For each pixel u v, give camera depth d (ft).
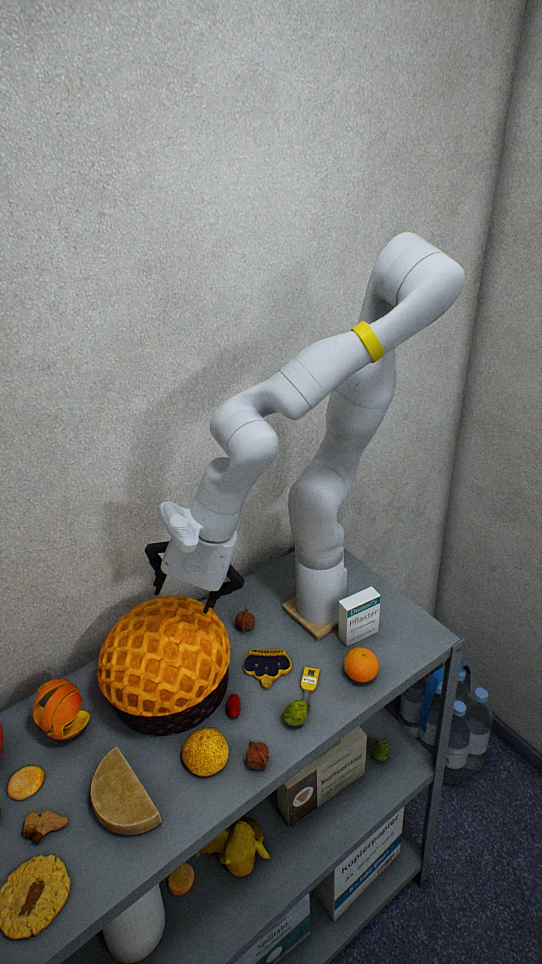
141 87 2.894
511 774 6.362
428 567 6.363
